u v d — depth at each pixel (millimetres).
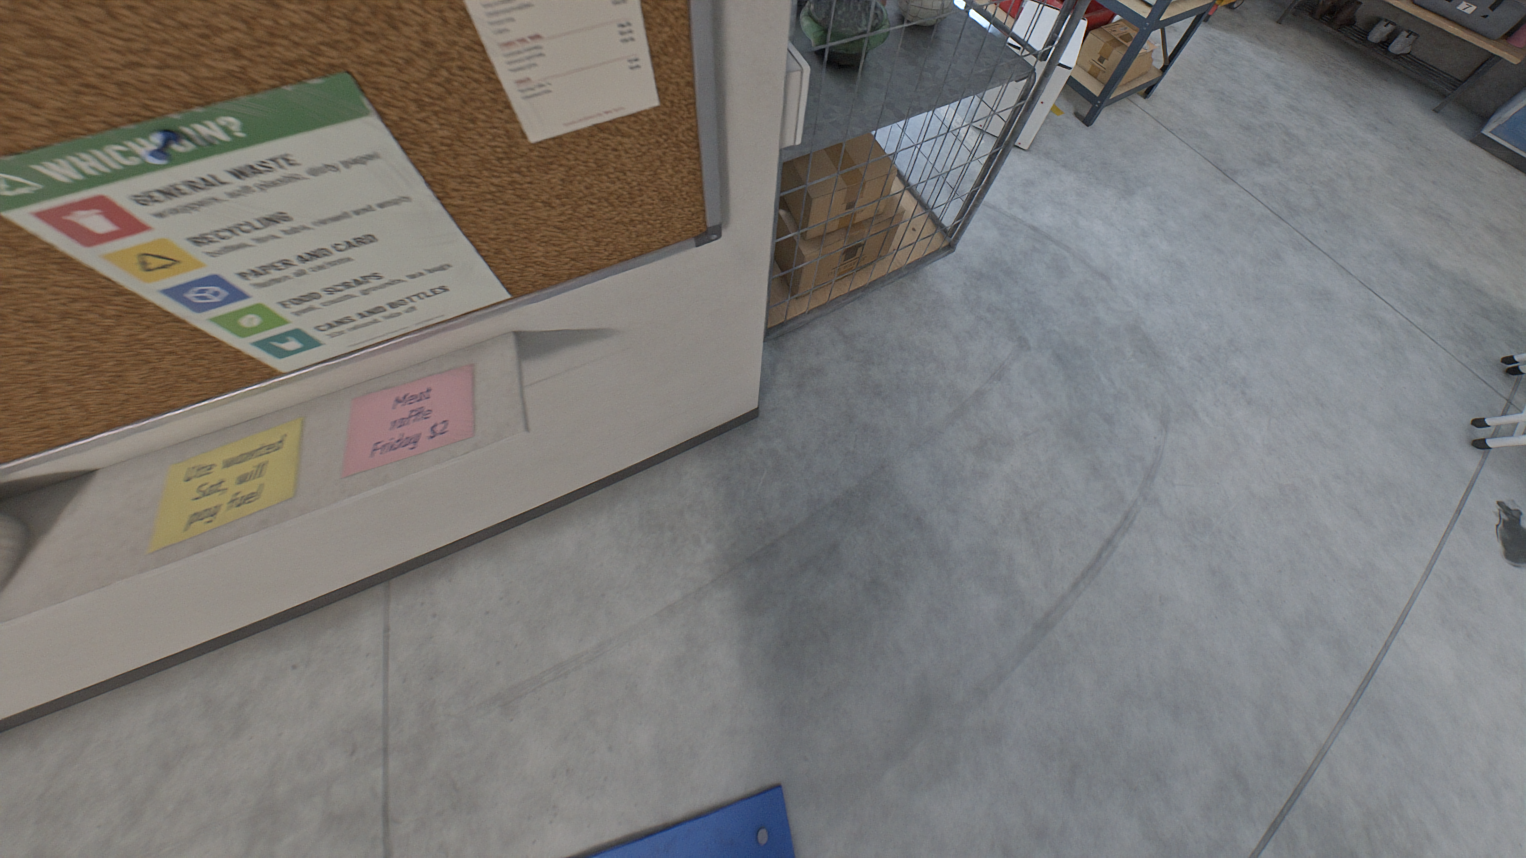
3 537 324
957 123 2139
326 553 723
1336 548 1021
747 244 628
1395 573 975
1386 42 2632
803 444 1218
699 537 1057
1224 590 976
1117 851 695
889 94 931
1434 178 1976
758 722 829
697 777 768
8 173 213
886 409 1288
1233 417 1261
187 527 365
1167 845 696
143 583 548
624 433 913
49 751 676
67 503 362
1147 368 1371
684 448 1168
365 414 450
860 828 726
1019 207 1814
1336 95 2416
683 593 977
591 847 694
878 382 1342
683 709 838
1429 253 1672
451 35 285
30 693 627
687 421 1030
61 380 299
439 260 393
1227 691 848
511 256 430
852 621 952
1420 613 915
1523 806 679
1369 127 2229
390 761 745
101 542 347
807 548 1050
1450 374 1327
